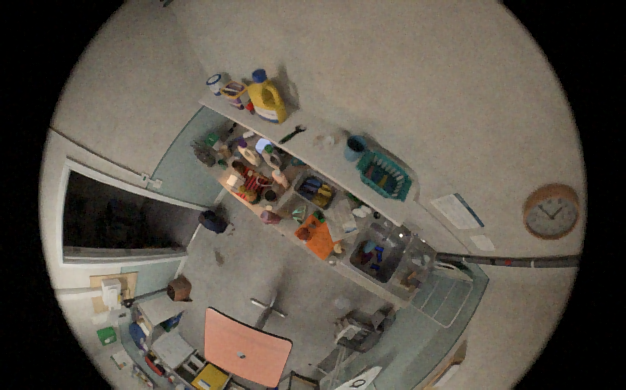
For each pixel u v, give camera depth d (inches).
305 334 68.34
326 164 26.37
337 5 7.03
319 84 20.16
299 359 63.92
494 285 23.57
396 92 14.13
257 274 75.39
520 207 8.80
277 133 27.62
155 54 12.39
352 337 66.00
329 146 27.07
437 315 40.83
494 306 18.54
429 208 29.43
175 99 28.08
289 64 18.71
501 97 4.63
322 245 44.50
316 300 72.93
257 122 28.22
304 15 9.45
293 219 46.10
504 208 12.01
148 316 36.61
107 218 42.35
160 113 26.25
